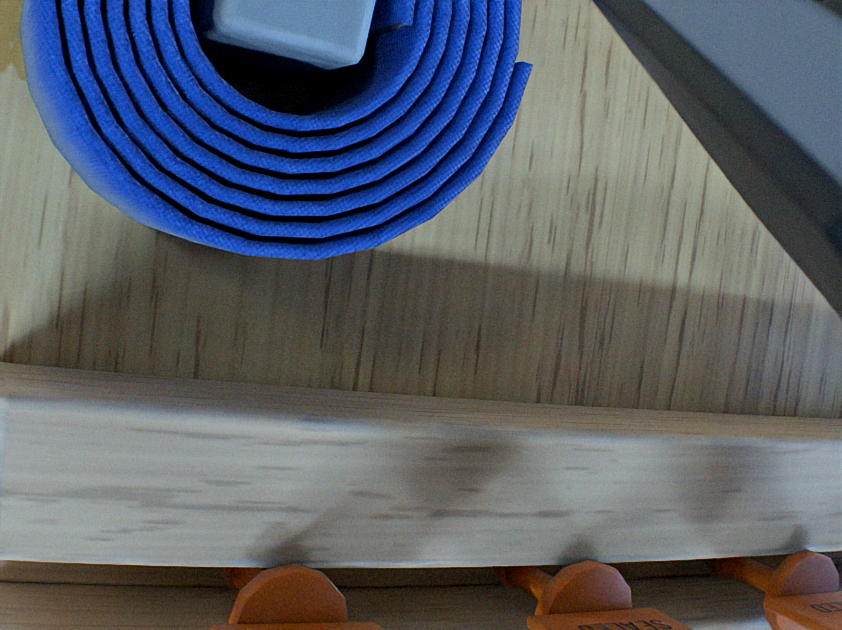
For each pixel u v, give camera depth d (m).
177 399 0.158
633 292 0.224
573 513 0.185
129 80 0.139
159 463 0.151
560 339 0.216
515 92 0.167
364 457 0.166
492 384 0.210
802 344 0.248
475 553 0.177
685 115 0.065
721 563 0.224
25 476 0.142
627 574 0.225
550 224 0.213
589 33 0.214
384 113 0.157
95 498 0.147
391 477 0.168
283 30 0.148
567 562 0.186
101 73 0.137
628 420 0.205
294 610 0.154
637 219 0.223
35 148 0.167
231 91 0.146
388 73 0.160
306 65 0.162
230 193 0.147
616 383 0.224
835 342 0.254
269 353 0.188
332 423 0.163
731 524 0.203
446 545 0.174
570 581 0.176
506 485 0.178
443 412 0.184
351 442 0.165
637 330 0.225
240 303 0.185
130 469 0.149
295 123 0.151
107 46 0.137
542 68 0.209
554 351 0.216
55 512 0.144
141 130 0.141
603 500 0.188
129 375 0.173
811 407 0.251
